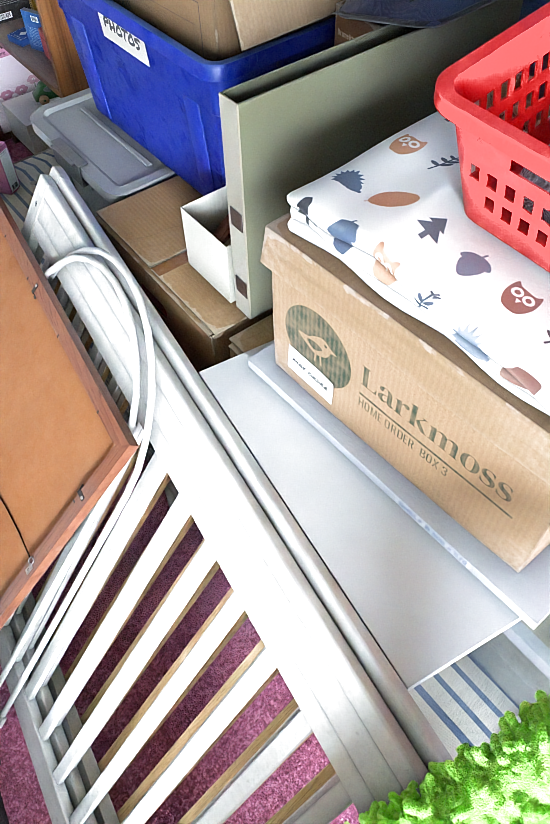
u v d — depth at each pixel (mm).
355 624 774
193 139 1172
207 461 926
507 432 665
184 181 1319
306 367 922
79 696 1397
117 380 1094
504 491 732
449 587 809
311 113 900
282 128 886
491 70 647
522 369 637
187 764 961
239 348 1061
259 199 941
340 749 753
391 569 823
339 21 1022
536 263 688
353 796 739
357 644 765
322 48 1095
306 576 822
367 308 736
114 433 1012
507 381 652
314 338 865
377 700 728
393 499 876
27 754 1333
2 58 2342
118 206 1277
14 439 1194
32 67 2057
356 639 766
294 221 787
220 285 1117
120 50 1217
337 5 1011
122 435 1000
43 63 2070
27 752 1337
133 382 1024
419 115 1034
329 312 798
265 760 846
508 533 767
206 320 1097
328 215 728
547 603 779
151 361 997
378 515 866
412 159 784
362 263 718
